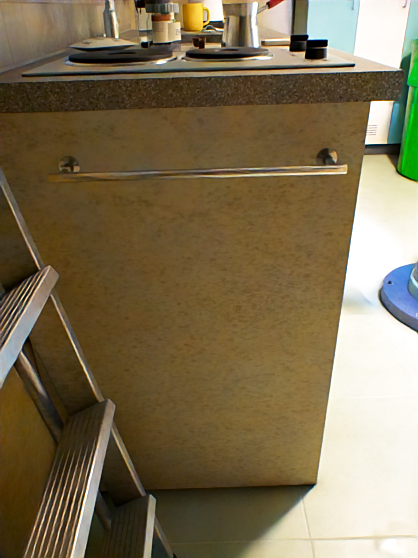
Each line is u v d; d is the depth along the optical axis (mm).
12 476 773
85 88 642
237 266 788
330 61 703
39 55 938
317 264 789
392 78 642
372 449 1167
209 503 1052
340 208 738
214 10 1916
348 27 2941
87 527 521
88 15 1359
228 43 1001
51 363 645
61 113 659
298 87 646
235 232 756
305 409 962
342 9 2890
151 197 724
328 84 645
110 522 796
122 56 752
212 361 893
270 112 662
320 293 818
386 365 1434
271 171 642
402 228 2295
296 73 638
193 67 684
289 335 864
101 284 802
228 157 694
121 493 791
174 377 912
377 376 1393
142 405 949
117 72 684
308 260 784
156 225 748
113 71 683
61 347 631
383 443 1182
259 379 918
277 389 932
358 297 1769
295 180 713
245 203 731
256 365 900
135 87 643
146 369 900
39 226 746
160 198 725
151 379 914
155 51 822
